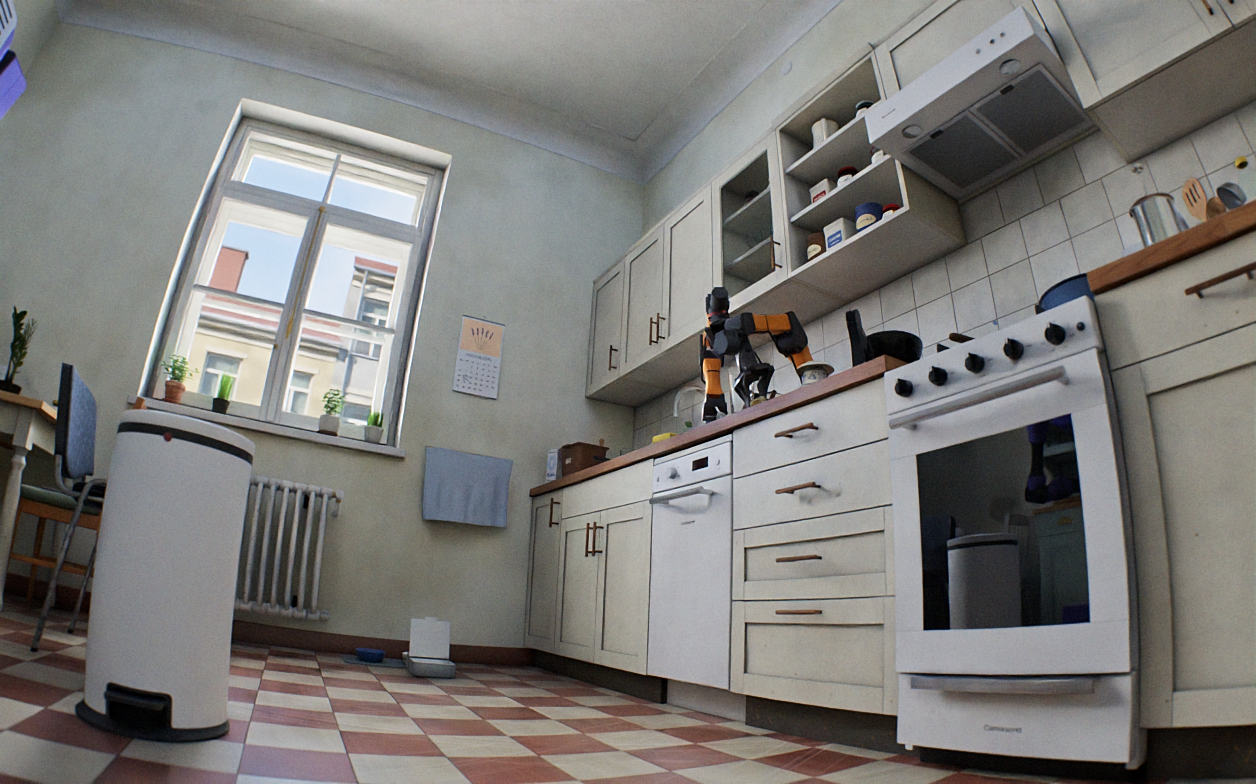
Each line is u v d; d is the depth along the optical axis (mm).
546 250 3694
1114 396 931
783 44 3037
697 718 1747
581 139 3983
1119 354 928
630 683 2199
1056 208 1618
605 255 3903
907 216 1796
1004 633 981
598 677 2411
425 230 3499
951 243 1909
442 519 2903
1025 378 1000
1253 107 1067
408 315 3323
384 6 2924
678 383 3284
